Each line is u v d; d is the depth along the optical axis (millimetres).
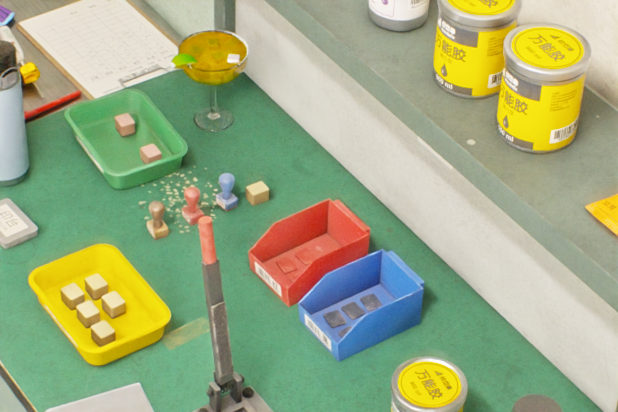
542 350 2551
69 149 2886
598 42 2198
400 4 2230
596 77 2228
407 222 2758
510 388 2502
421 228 2726
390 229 2759
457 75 2138
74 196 2795
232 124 2953
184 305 2611
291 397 2474
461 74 2134
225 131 2938
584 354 2459
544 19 2278
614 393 2429
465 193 2575
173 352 2535
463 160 2067
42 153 2876
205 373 2504
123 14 3309
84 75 3155
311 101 2887
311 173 2860
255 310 2608
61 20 3286
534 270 2490
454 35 2104
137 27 3277
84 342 2542
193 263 2683
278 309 2611
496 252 2561
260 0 2911
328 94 2827
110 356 2502
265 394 2477
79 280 2642
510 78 2033
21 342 2540
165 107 2983
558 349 2512
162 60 3199
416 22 2258
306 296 2566
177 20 3264
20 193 2796
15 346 2533
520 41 2039
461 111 2136
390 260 2600
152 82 3036
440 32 2128
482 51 2106
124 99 2947
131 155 2877
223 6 2985
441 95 2160
